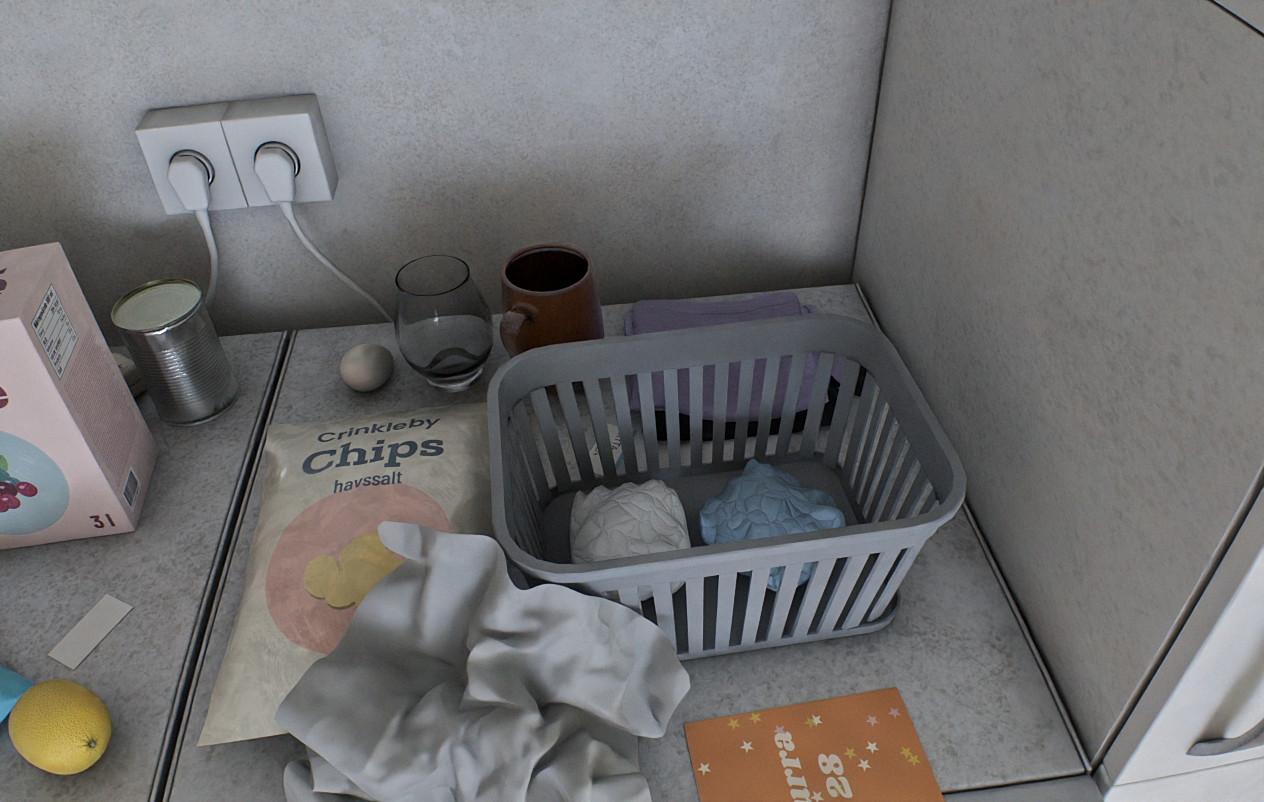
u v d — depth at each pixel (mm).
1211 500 452
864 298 963
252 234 924
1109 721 567
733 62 859
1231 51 400
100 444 710
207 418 848
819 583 593
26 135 827
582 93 863
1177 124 449
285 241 933
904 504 655
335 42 810
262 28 794
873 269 945
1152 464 501
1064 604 614
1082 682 598
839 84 884
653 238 974
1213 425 446
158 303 806
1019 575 678
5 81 791
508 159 899
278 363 914
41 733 557
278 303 980
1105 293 532
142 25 778
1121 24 485
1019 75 608
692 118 891
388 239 943
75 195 874
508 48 829
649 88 867
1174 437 479
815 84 881
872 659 647
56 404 659
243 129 810
